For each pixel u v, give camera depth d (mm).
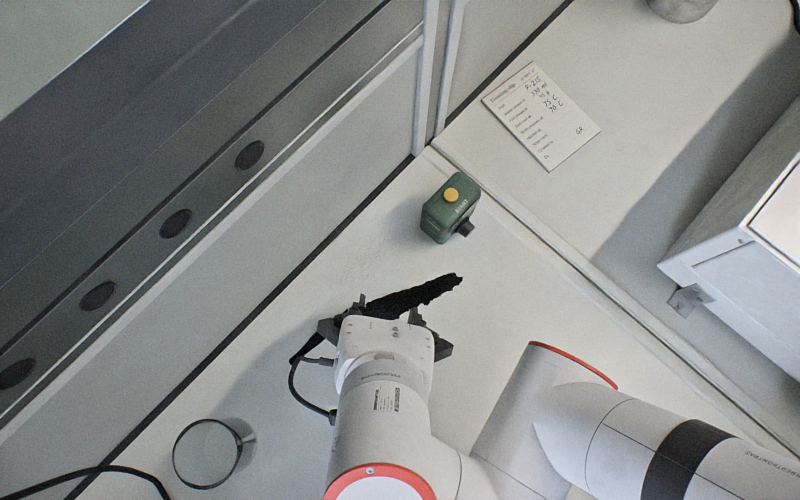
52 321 375
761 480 292
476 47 673
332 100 469
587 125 791
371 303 637
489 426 432
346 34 416
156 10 160
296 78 400
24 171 147
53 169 147
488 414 695
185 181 386
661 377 703
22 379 395
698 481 309
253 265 607
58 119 151
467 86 760
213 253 506
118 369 522
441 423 693
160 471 683
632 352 712
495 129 799
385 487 356
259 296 700
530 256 748
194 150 365
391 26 457
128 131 158
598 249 749
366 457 360
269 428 695
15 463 493
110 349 480
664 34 838
